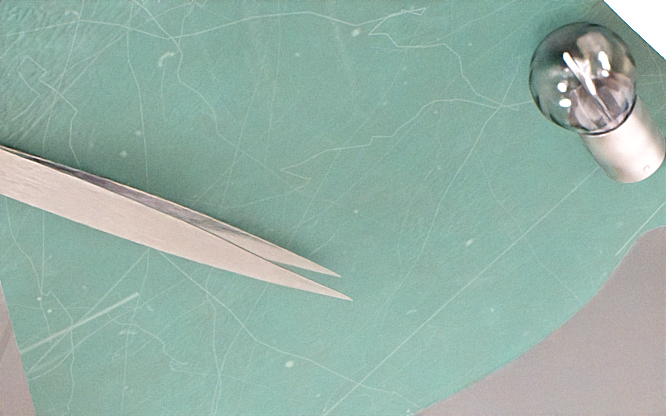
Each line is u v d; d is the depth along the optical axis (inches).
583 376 2.90
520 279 14.94
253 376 14.83
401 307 14.75
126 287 13.67
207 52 12.27
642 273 3.51
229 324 14.30
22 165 12.30
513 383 2.92
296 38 12.41
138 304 13.84
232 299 14.10
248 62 12.44
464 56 12.97
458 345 15.32
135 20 11.90
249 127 12.87
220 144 12.91
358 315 14.67
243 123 12.83
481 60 13.05
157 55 12.17
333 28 12.44
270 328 14.47
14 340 5.95
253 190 13.33
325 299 14.42
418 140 13.45
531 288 15.06
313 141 13.15
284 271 13.46
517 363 3.01
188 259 13.65
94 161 12.68
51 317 13.66
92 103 12.30
